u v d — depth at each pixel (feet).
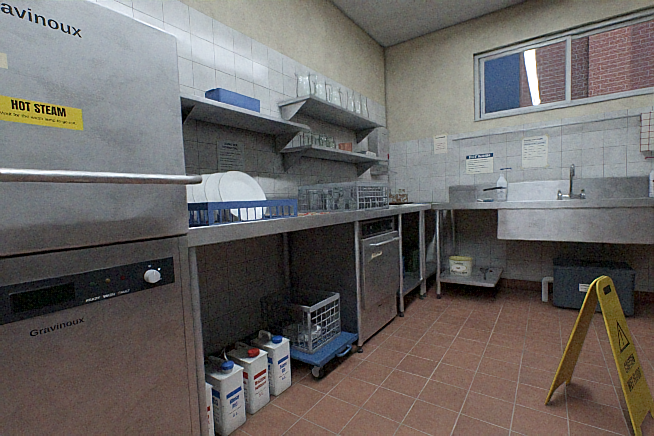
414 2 9.710
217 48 6.280
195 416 3.330
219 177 4.816
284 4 7.865
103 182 2.408
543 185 9.927
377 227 7.421
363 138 10.692
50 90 2.303
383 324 7.740
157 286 2.993
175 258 3.147
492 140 10.686
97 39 2.542
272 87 7.533
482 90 10.949
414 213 12.416
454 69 11.197
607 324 4.234
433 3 9.799
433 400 5.017
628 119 8.753
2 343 2.151
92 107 2.515
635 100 8.646
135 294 2.843
